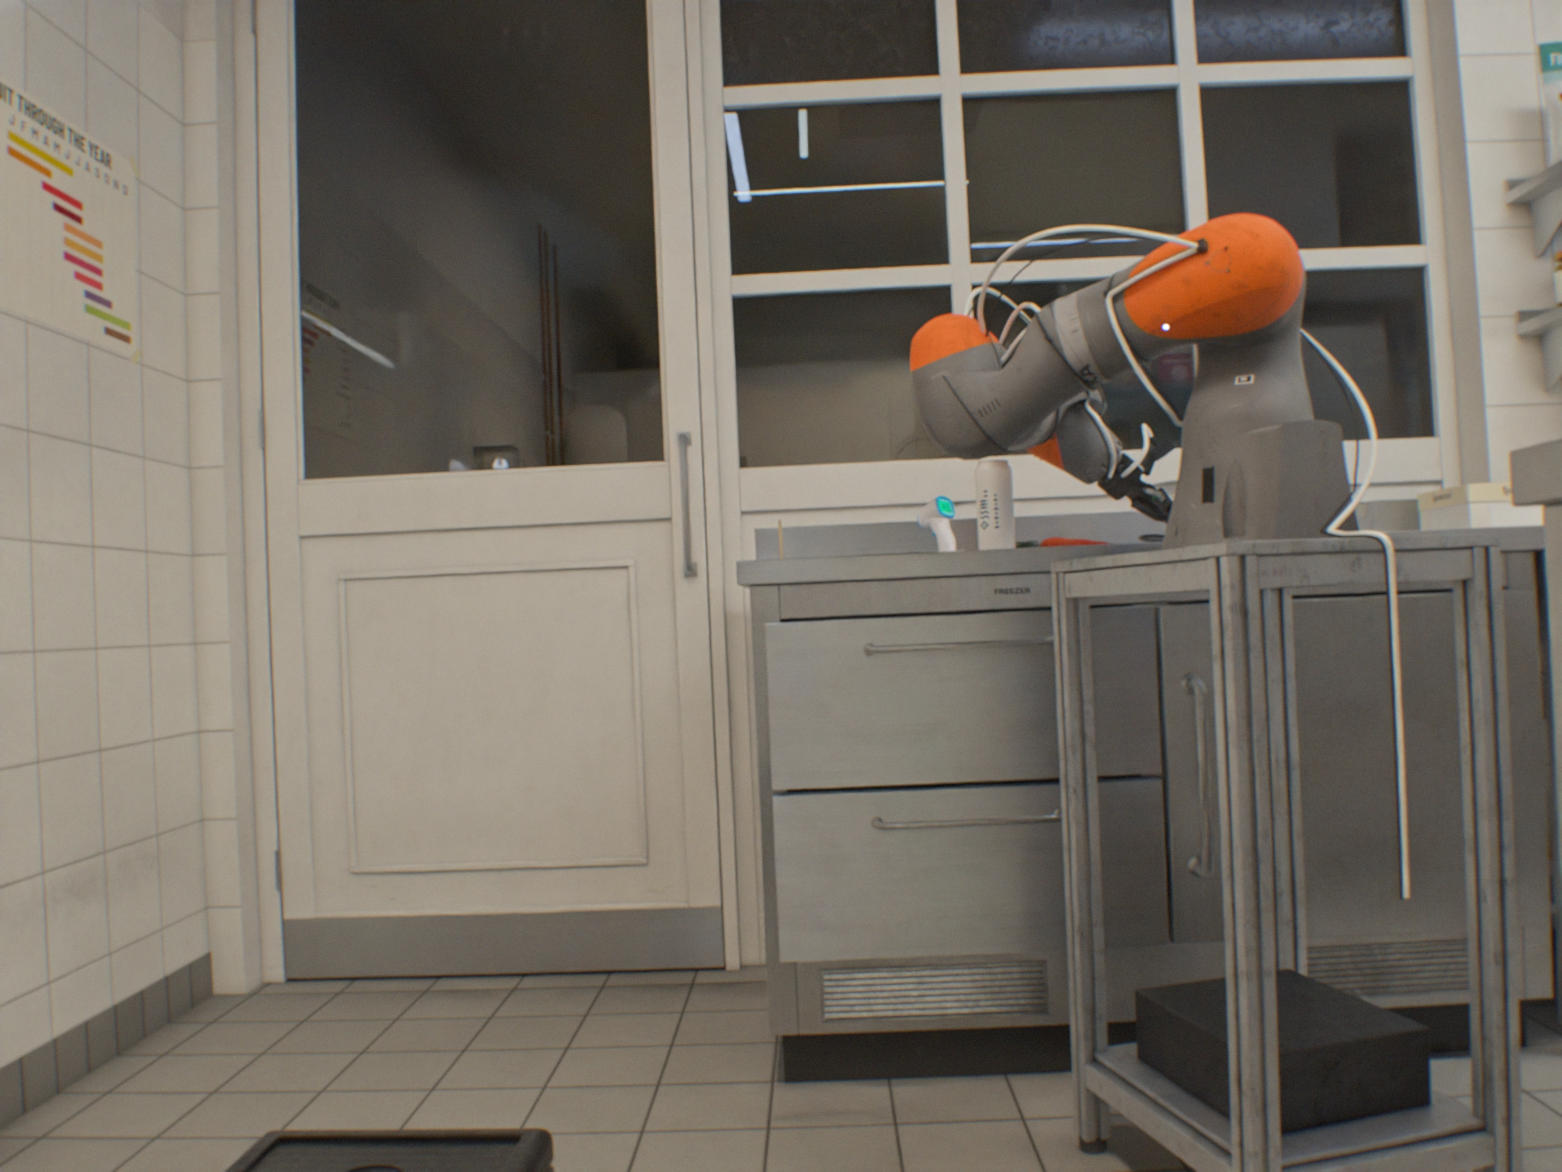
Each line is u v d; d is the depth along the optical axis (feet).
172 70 9.119
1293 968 6.167
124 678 8.202
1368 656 6.661
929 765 6.726
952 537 8.609
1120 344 5.538
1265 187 23.858
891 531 8.991
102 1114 6.833
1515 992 4.820
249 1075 7.419
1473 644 4.852
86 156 7.949
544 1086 7.104
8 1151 6.331
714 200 9.550
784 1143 6.195
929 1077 6.987
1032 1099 6.601
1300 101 19.648
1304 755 6.662
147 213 8.715
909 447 25.261
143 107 8.689
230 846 9.161
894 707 6.738
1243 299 5.131
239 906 9.151
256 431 9.514
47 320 7.481
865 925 6.720
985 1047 6.979
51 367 7.513
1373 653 6.661
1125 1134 6.092
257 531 9.499
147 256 8.701
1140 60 9.548
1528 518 8.013
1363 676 6.660
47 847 7.259
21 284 7.228
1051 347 5.685
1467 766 4.903
